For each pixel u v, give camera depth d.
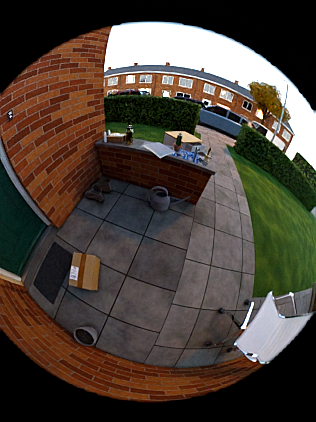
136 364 0.405
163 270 1.039
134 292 0.898
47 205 0.901
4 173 0.419
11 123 0.208
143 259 1.087
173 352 0.534
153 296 0.890
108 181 1.429
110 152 1.331
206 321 0.733
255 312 0.688
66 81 0.380
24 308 0.342
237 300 0.833
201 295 0.902
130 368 0.325
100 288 0.877
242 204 1.666
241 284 0.940
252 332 0.298
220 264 1.090
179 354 0.513
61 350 0.215
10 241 0.596
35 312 0.432
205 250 1.181
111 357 0.423
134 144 1.230
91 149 1.247
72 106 0.655
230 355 0.370
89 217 1.287
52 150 0.737
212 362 0.366
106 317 0.722
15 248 0.663
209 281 0.984
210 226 1.363
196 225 1.355
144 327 0.706
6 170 0.416
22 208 0.738
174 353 0.525
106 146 1.240
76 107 0.704
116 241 1.163
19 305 0.312
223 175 2.082
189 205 1.521
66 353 0.215
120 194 1.524
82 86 0.570
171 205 1.397
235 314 0.734
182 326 0.718
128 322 0.722
